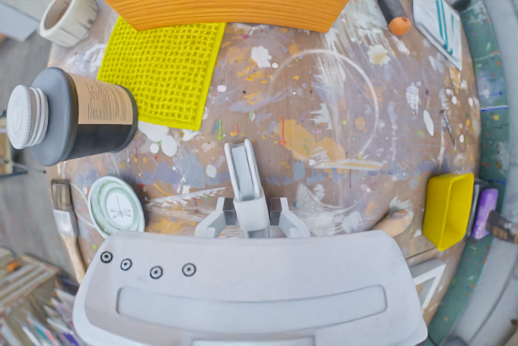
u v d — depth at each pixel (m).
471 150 0.223
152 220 0.203
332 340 0.055
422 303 0.237
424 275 0.218
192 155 0.196
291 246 0.098
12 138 0.059
